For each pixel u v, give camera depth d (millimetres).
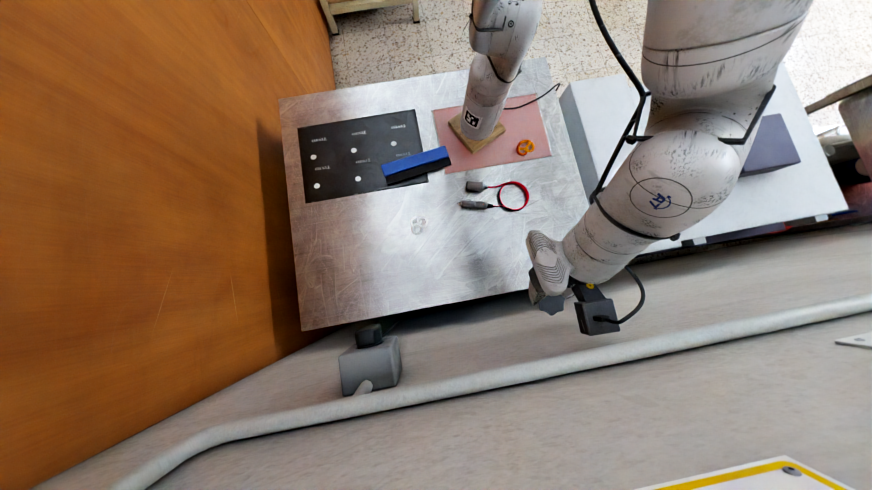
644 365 277
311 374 484
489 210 700
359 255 679
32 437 259
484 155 722
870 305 294
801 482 122
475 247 684
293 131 732
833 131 1457
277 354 670
